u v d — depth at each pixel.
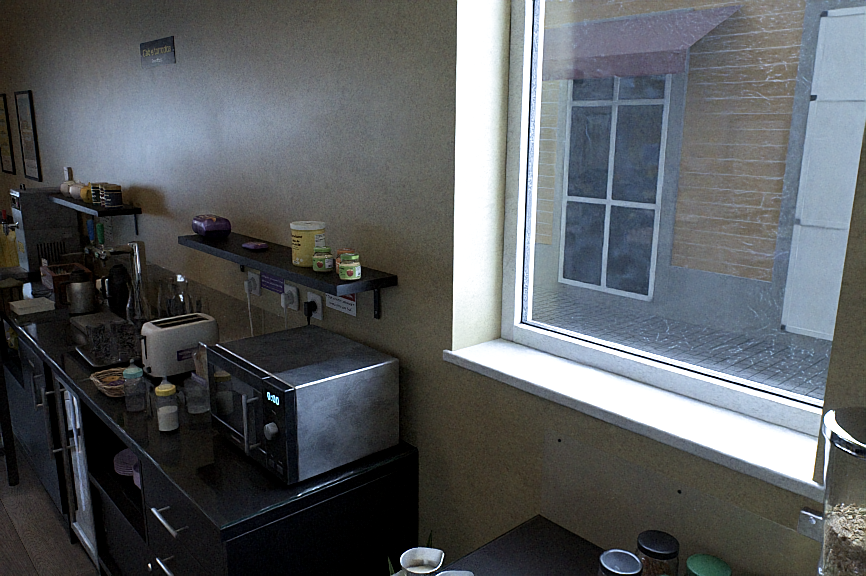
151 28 3.015
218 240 2.496
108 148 3.701
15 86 5.116
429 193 1.790
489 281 1.863
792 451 1.268
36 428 3.129
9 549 2.967
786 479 1.183
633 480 1.438
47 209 4.123
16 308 3.339
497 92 1.756
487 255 1.839
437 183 1.761
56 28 4.101
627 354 1.649
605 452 1.483
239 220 2.644
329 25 2.013
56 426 2.878
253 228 2.566
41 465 3.169
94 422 2.539
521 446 1.673
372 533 1.920
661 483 1.388
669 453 1.364
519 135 1.772
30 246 4.097
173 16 2.824
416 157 1.808
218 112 2.643
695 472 1.326
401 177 1.867
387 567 1.985
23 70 4.860
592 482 1.522
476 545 1.857
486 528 1.816
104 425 2.566
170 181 3.110
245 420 1.779
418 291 1.884
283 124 2.292
